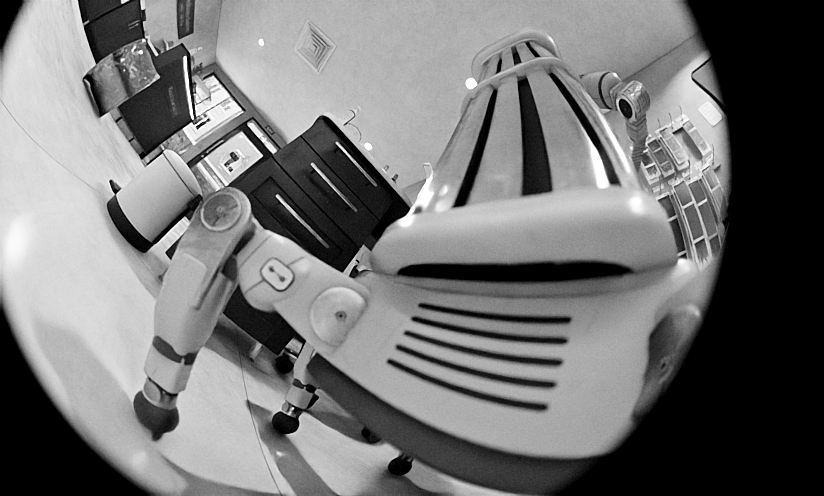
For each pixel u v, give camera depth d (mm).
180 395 135
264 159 4407
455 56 1896
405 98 2543
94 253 192
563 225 62
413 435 58
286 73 3369
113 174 582
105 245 248
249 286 145
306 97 3481
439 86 2205
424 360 90
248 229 190
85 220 214
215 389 212
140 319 204
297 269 160
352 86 2857
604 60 955
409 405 71
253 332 458
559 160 96
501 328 79
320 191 692
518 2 1205
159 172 463
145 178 439
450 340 91
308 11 2399
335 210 698
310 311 144
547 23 1158
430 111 2463
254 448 126
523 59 304
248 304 485
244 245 184
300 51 2921
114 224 352
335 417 403
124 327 151
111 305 157
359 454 228
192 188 528
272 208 605
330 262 640
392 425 68
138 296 252
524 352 61
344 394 100
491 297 97
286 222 613
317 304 147
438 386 72
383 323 129
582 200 62
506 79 274
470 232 97
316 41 2676
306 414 334
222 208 177
